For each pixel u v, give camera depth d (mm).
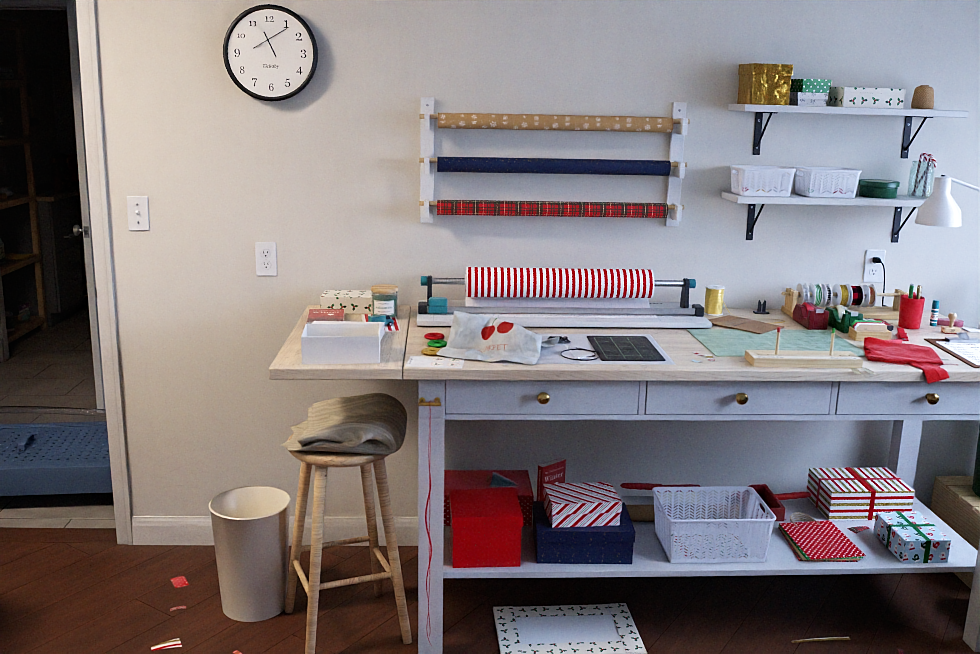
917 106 3035
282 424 3308
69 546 3351
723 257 3234
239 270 3173
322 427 2597
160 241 3138
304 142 3082
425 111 3058
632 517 3055
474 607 3016
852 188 3044
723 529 3013
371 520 2952
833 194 3049
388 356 2573
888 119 3146
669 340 2799
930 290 3295
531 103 3084
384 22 3004
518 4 3009
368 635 2846
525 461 3380
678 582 3194
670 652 2784
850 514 3104
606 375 2492
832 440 3414
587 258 3215
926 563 2820
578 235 3195
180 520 3367
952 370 2536
